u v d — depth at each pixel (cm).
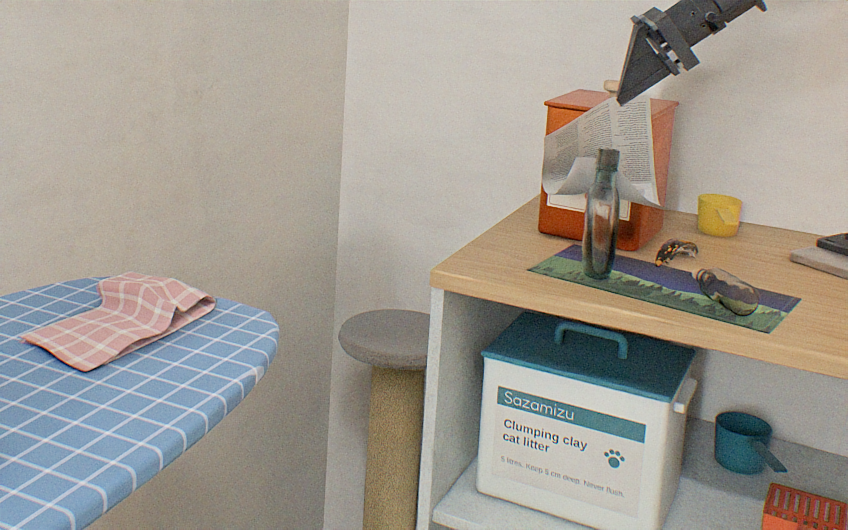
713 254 150.2
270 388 186.2
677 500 150.6
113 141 139.1
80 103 132.5
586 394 139.7
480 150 186.8
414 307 197.3
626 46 172.8
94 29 133.0
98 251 139.3
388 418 175.7
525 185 184.0
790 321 126.1
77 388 95.1
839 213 162.2
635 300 129.9
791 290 137.0
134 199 144.7
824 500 148.7
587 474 141.2
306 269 192.6
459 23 185.2
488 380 145.8
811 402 168.0
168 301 110.6
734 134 167.3
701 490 153.7
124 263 144.6
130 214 144.3
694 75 168.7
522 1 179.5
